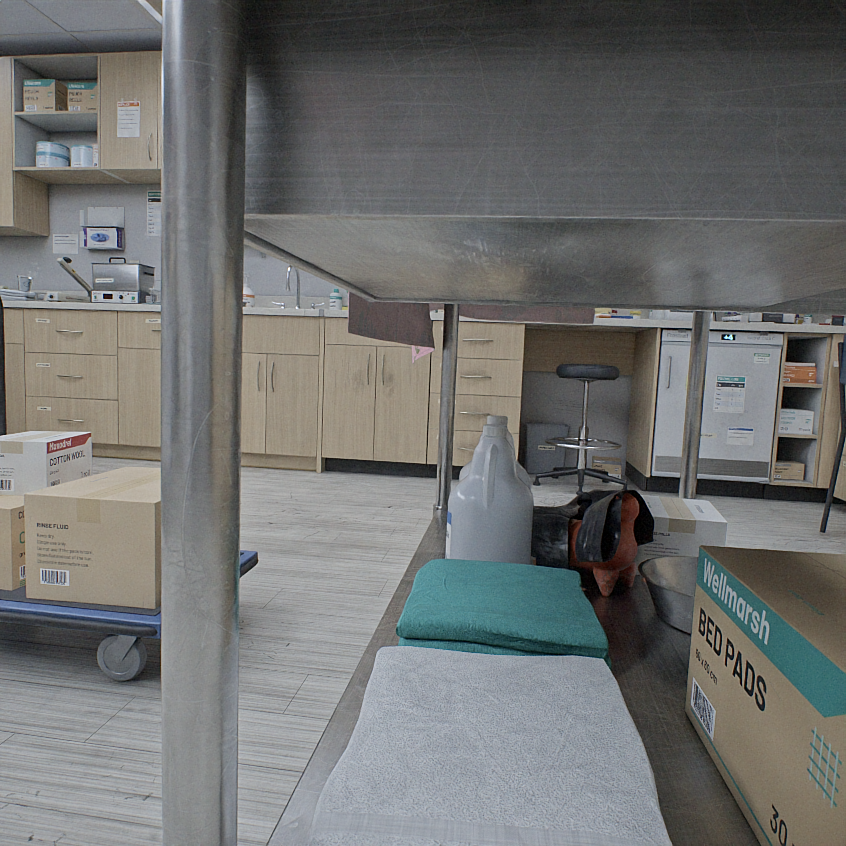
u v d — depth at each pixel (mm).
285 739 1092
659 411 3343
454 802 422
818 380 3277
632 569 1146
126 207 4289
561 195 346
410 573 1190
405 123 354
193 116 305
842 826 418
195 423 319
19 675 1264
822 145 325
